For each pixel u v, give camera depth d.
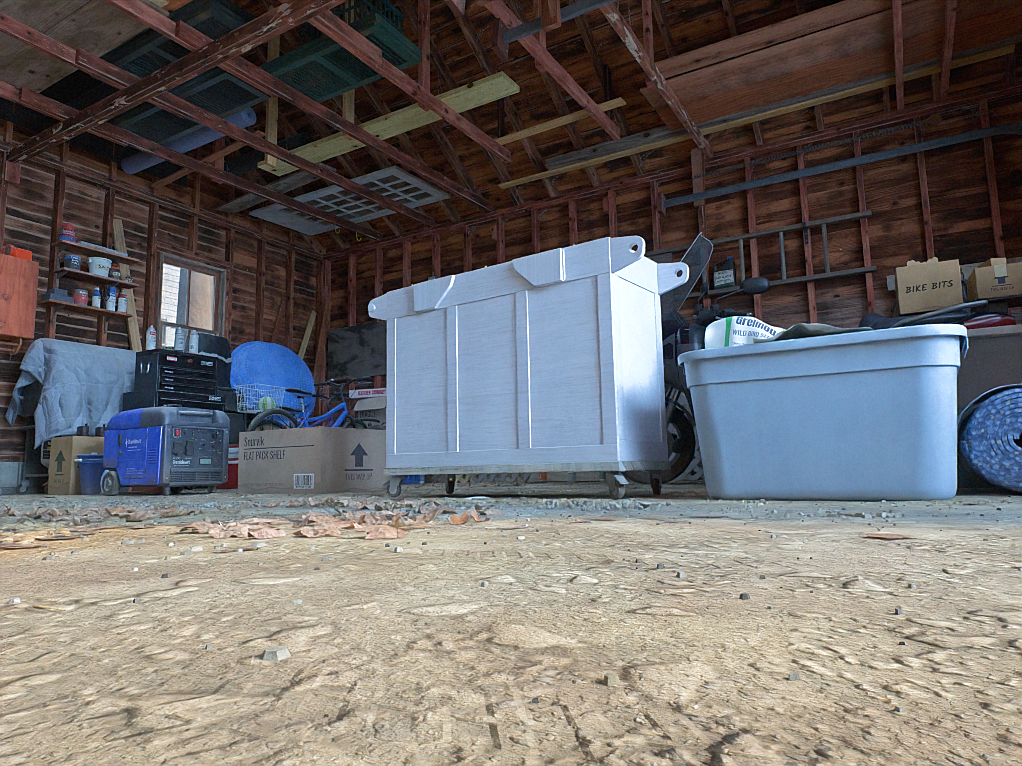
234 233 7.126
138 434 4.002
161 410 3.925
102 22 3.964
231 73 4.332
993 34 4.311
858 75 4.738
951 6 3.875
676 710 0.276
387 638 0.409
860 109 5.257
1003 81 4.825
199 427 4.079
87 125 4.748
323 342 7.806
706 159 5.789
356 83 4.642
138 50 4.228
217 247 6.940
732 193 5.739
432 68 5.864
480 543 0.927
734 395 1.984
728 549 0.809
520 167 6.499
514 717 0.274
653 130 5.564
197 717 0.278
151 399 4.972
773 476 1.923
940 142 4.749
